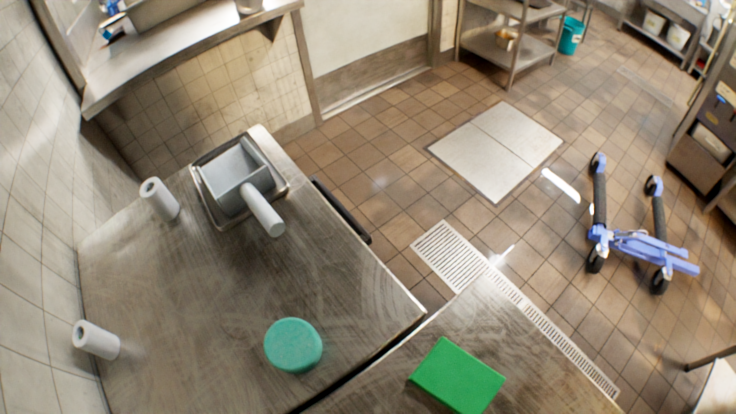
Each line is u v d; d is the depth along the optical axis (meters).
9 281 0.249
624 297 1.099
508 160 1.594
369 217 1.445
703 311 0.958
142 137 1.173
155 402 0.326
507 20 2.233
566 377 0.325
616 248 1.190
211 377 0.355
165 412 0.319
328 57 1.634
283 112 1.617
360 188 1.545
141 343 0.378
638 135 1.683
